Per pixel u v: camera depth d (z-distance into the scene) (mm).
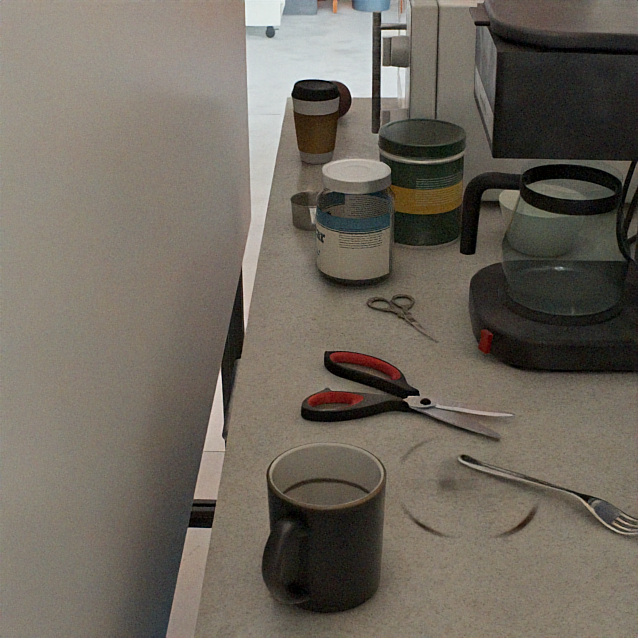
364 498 817
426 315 1265
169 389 1089
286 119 1849
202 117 1296
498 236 1446
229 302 1596
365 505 818
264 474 1012
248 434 1067
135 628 915
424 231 1404
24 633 601
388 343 1212
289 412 1099
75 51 705
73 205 710
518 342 1147
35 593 624
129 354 894
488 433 1053
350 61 5510
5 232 570
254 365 1176
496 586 880
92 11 747
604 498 974
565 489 966
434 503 973
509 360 1160
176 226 1122
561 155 1051
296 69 5397
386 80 5230
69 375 705
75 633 715
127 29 864
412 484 997
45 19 633
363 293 1313
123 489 872
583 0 1116
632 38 1001
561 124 1038
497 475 1000
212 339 1411
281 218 1500
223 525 950
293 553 835
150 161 975
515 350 1152
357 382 1145
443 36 1417
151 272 988
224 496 985
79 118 720
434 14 1406
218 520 956
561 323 1162
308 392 1130
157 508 1023
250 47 5755
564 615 849
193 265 1242
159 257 1027
